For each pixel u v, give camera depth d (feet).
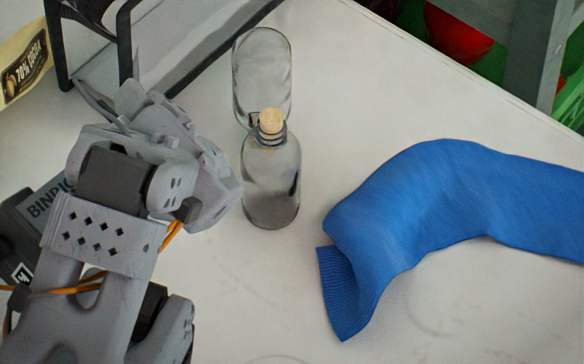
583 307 3.530
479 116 3.859
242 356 3.443
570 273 3.584
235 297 3.535
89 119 3.839
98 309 2.632
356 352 3.453
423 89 3.909
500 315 3.515
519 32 4.109
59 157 3.767
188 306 2.933
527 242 3.626
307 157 3.776
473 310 3.522
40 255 2.672
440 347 3.463
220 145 3.795
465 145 3.795
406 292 3.548
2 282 3.552
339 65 3.953
